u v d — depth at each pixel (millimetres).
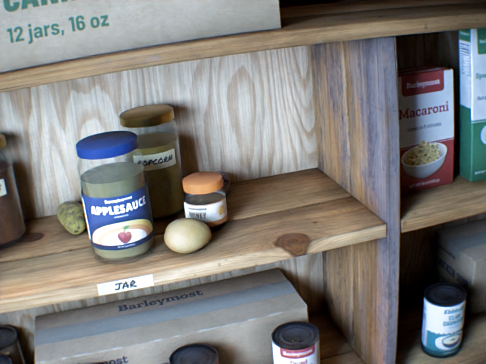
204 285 1167
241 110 1098
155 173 979
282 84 1101
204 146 1102
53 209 1072
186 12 757
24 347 1138
